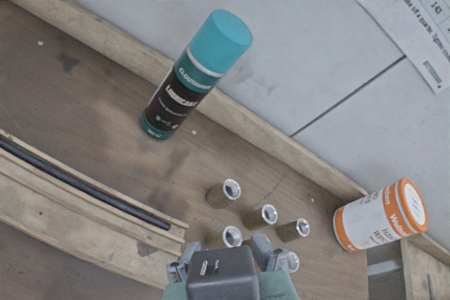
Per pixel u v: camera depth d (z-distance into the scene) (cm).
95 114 43.0
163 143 48.2
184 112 41.5
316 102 52.5
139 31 46.9
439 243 89.0
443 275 93.8
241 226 49.5
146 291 35.2
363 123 54.1
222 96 53.2
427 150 55.9
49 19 44.2
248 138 59.9
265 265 21.3
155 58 48.1
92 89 44.6
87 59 46.6
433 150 55.6
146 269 35.8
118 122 44.9
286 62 47.1
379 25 38.5
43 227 30.6
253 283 11.6
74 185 34.5
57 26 45.2
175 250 38.6
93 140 40.9
